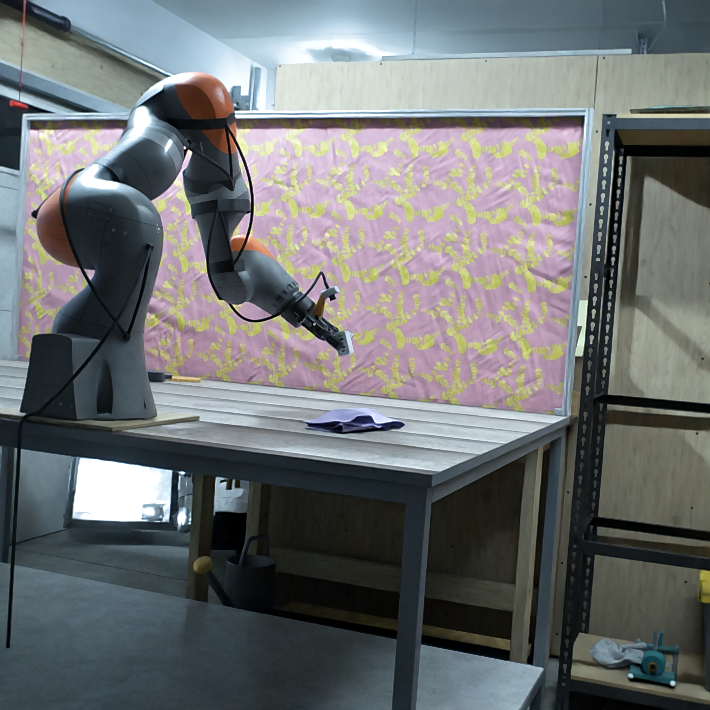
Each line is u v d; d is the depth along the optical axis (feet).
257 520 12.219
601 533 11.159
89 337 5.955
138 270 6.016
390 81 11.987
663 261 10.889
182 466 5.455
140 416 6.059
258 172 9.976
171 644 8.773
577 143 8.821
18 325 11.076
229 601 11.167
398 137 9.432
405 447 5.871
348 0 16.494
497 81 11.522
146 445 5.500
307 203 9.784
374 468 5.010
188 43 18.513
